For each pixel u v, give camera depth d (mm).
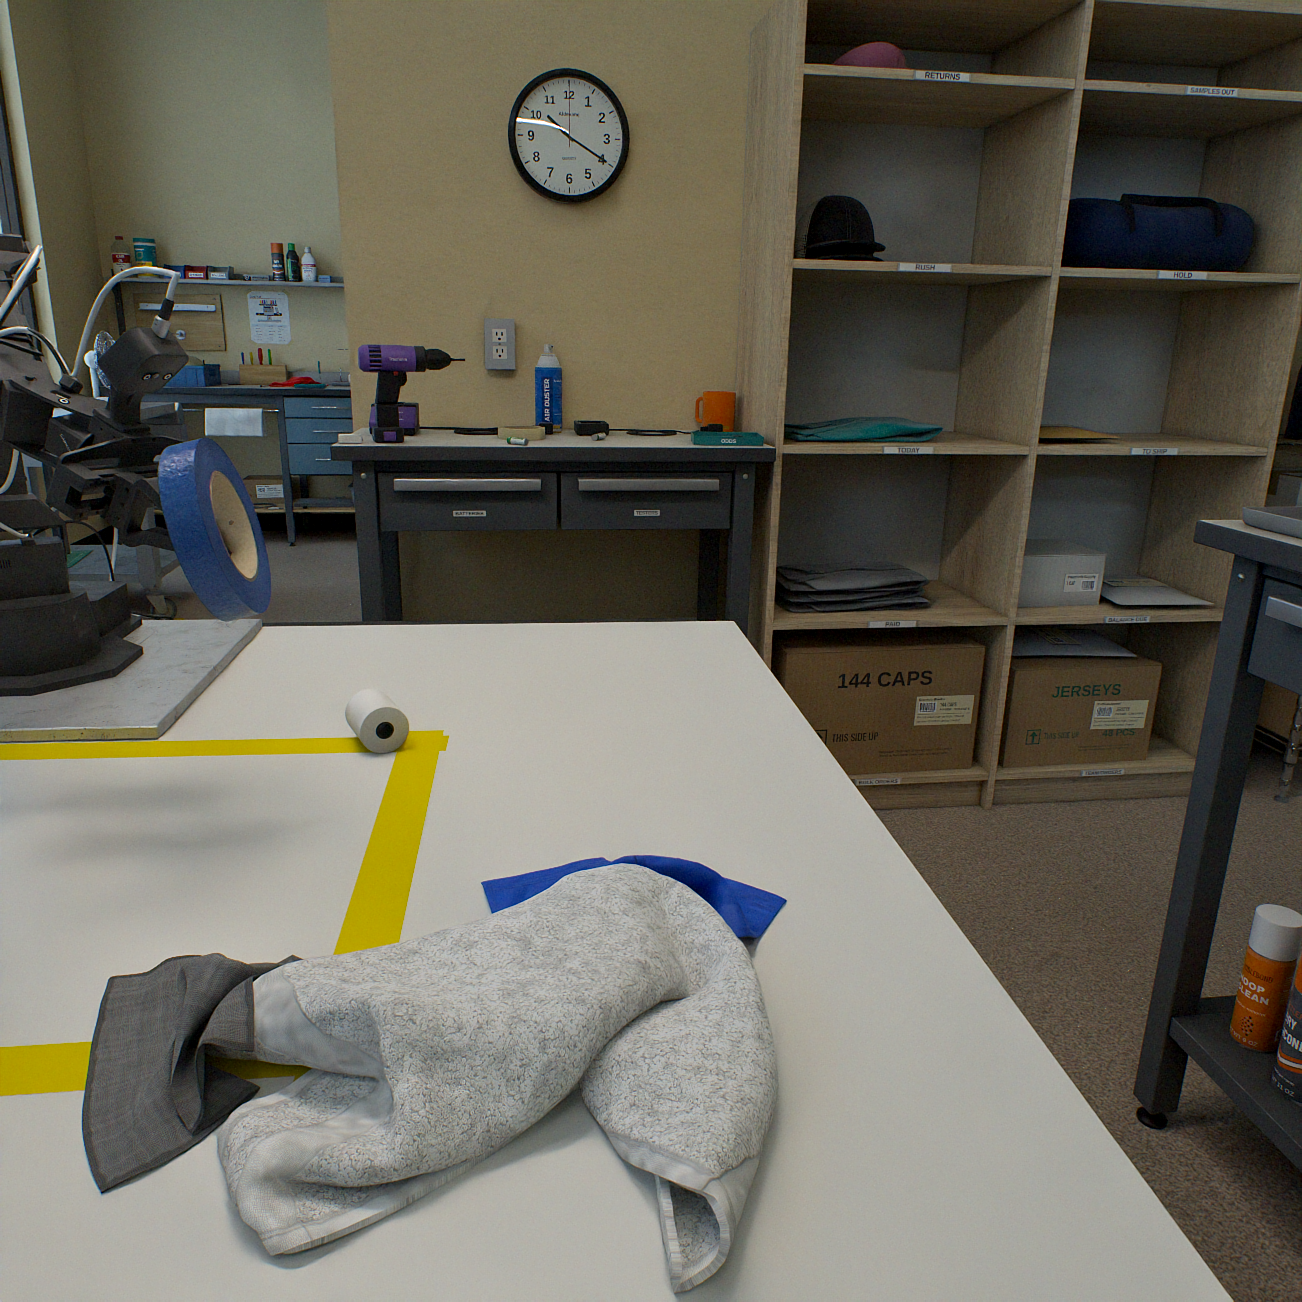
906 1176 473
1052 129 2165
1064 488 2766
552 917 588
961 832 2428
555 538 2630
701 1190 424
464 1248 431
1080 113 2291
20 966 617
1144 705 2570
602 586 2684
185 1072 513
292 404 5404
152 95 5340
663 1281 417
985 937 1995
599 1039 507
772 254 2192
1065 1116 512
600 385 2534
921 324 2585
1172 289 2565
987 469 2492
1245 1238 1325
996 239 2420
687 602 2729
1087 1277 423
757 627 2399
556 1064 493
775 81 2138
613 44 2319
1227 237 2269
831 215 2208
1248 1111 1298
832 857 768
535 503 2164
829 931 670
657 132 2384
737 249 2484
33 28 4792
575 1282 416
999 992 610
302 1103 503
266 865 741
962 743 2524
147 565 3976
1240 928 2043
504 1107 481
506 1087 485
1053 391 2683
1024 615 2428
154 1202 451
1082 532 2811
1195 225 2249
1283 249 2306
